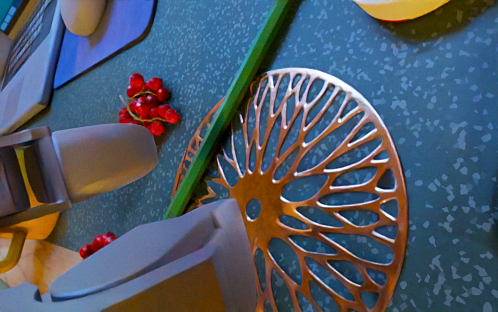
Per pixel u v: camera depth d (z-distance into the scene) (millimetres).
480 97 91
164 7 243
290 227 125
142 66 247
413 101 103
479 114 90
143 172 117
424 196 95
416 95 103
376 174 106
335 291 107
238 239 66
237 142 156
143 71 244
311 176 124
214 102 175
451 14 101
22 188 102
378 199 104
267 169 138
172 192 182
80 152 104
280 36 151
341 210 111
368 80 116
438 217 91
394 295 95
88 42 344
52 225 299
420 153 99
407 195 99
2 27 651
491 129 87
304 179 125
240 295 56
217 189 158
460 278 85
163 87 206
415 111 102
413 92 104
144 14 257
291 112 137
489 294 80
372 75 115
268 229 131
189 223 52
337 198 114
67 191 103
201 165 161
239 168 151
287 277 120
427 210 94
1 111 580
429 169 96
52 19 443
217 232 57
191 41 205
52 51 418
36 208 99
